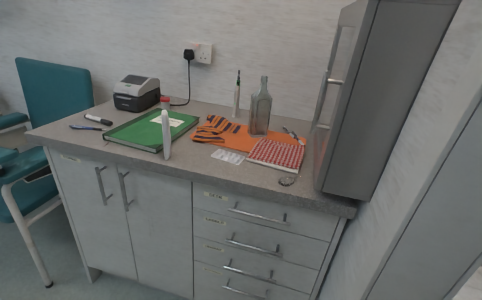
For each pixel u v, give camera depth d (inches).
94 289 49.31
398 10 16.62
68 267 52.82
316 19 38.85
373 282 19.36
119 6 45.69
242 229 32.68
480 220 14.98
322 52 40.76
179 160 29.94
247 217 31.48
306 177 29.39
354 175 22.86
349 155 22.10
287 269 34.06
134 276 44.96
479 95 12.11
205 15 42.67
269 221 28.63
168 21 44.70
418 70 17.87
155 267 41.96
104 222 39.69
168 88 50.85
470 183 14.13
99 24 48.25
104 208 38.03
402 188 17.09
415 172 15.84
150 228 37.46
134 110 41.33
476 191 14.26
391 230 17.47
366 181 22.83
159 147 31.28
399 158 19.25
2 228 60.19
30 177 48.49
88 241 43.38
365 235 22.99
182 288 42.85
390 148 20.91
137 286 50.48
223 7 41.39
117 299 48.02
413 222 16.15
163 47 47.14
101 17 47.51
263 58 43.53
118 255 43.10
